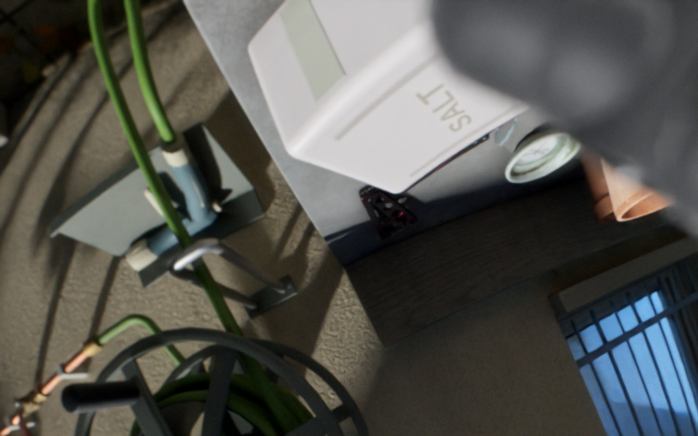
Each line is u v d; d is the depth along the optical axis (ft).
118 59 0.731
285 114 0.275
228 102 1.118
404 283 1.365
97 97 0.741
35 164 0.637
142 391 0.702
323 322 1.491
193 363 1.080
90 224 0.686
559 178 1.475
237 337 0.832
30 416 0.816
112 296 1.028
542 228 1.567
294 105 0.269
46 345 0.861
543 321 1.910
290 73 0.254
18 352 0.767
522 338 1.874
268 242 1.341
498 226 1.488
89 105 0.729
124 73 0.782
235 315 1.320
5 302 0.687
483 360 1.805
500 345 1.832
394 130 0.359
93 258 0.946
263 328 1.382
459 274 1.447
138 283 1.086
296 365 1.461
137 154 0.597
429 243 1.385
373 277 1.315
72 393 0.446
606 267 2.033
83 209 0.591
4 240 0.623
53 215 0.777
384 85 0.271
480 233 1.461
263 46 0.241
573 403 2.026
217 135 1.135
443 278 1.424
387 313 1.353
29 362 0.811
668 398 2.647
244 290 1.325
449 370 1.744
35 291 0.790
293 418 1.054
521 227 1.528
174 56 0.901
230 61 0.257
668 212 1.852
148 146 0.977
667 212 1.849
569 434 2.036
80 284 0.929
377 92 0.277
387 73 0.257
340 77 0.250
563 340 1.966
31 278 0.765
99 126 0.802
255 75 0.305
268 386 0.931
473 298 1.481
